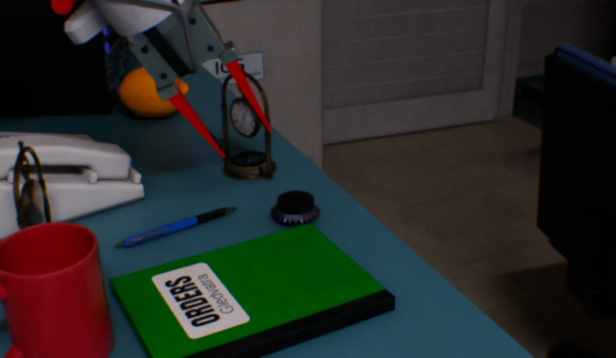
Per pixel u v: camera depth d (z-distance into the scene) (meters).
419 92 3.286
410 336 0.604
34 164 0.752
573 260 1.431
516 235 2.514
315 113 2.738
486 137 3.298
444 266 2.349
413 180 2.914
